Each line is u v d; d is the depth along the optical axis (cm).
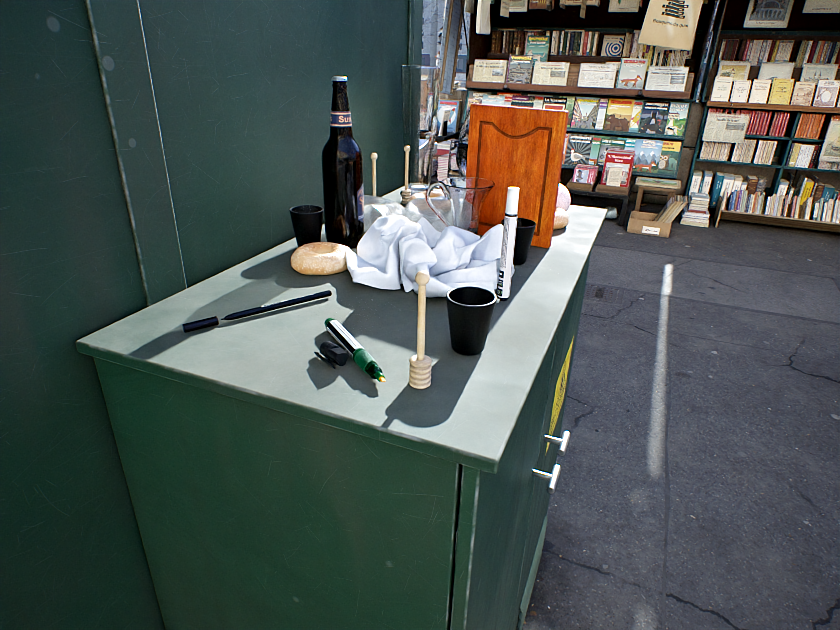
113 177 57.5
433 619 53.8
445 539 48.8
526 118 81.2
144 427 59.9
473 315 52.4
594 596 136.9
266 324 60.6
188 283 70.2
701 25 486.7
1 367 50.6
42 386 54.6
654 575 143.0
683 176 490.8
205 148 68.5
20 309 51.2
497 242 73.9
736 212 432.2
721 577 143.0
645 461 183.3
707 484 174.1
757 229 440.1
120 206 58.9
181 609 73.2
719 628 130.1
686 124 458.1
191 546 65.9
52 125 50.7
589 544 151.4
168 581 71.5
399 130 118.9
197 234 70.0
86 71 52.7
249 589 64.6
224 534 62.1
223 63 68.6
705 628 130.0
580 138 485.5
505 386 50.6
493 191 88.1
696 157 462.0
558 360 90.9
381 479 48.9
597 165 481.4
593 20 513.1
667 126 462.2
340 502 52.3
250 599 65.4
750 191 451.0
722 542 153.4
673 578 142.3
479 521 48.7
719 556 149.0
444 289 64.4
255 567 62.3
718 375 234.6
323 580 58.3
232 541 62.0
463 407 47.4
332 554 55.9
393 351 55.9
